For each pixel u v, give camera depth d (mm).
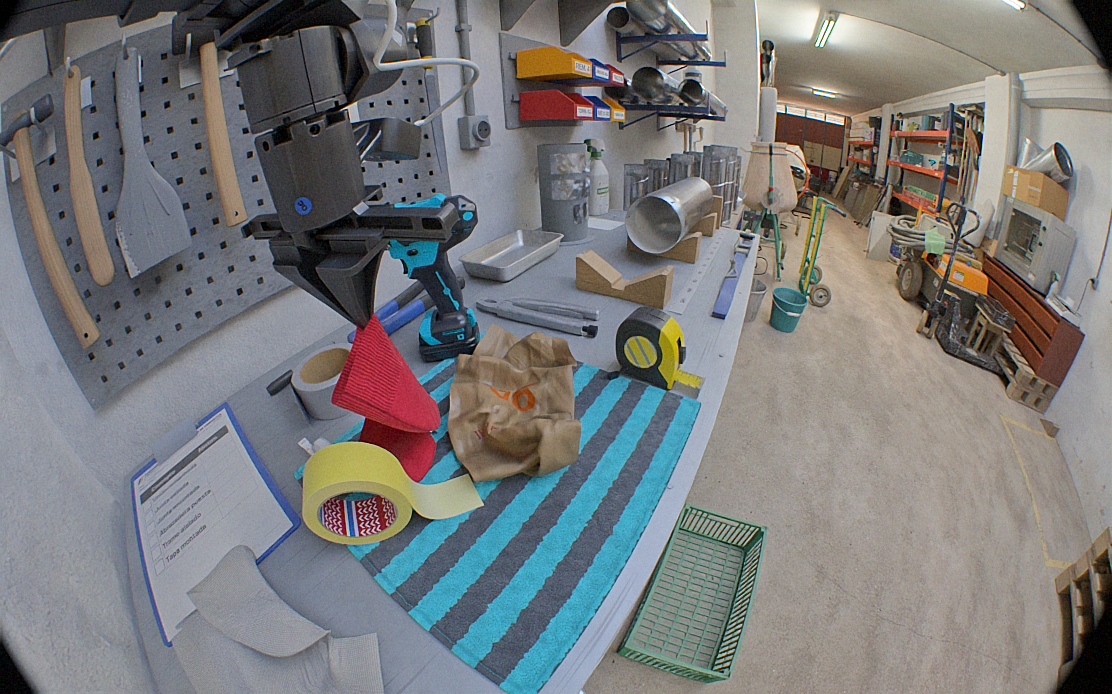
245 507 259
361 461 229
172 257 291
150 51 143
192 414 365
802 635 636
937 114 2557
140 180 200
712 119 1462
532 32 735
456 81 622
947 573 531
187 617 136
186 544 200
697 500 1161
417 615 199
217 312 371
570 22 792
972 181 1980
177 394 339
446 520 273
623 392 403
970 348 1491
